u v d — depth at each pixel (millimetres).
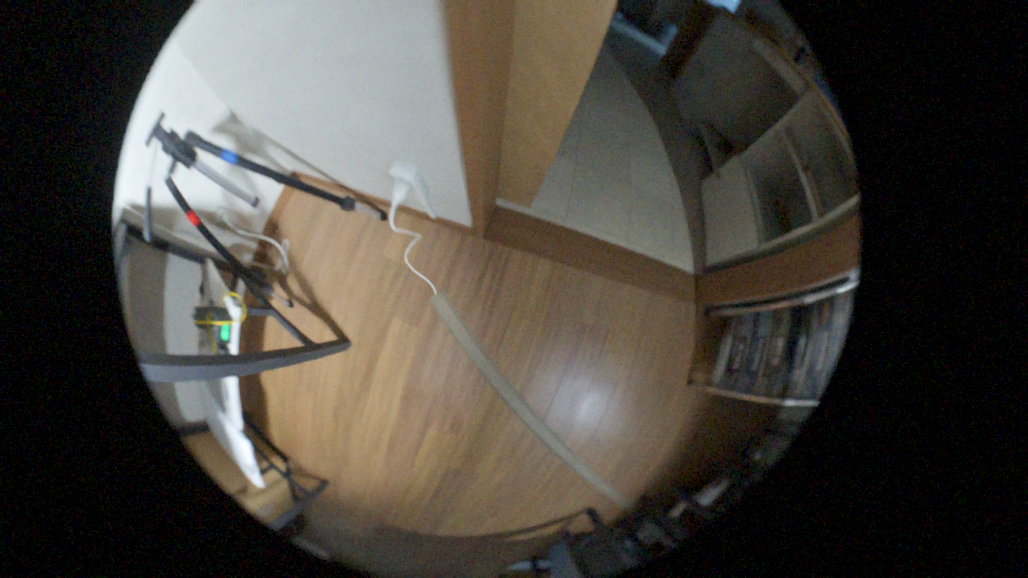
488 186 391
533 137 361
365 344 512
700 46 501
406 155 315
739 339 315
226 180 228
